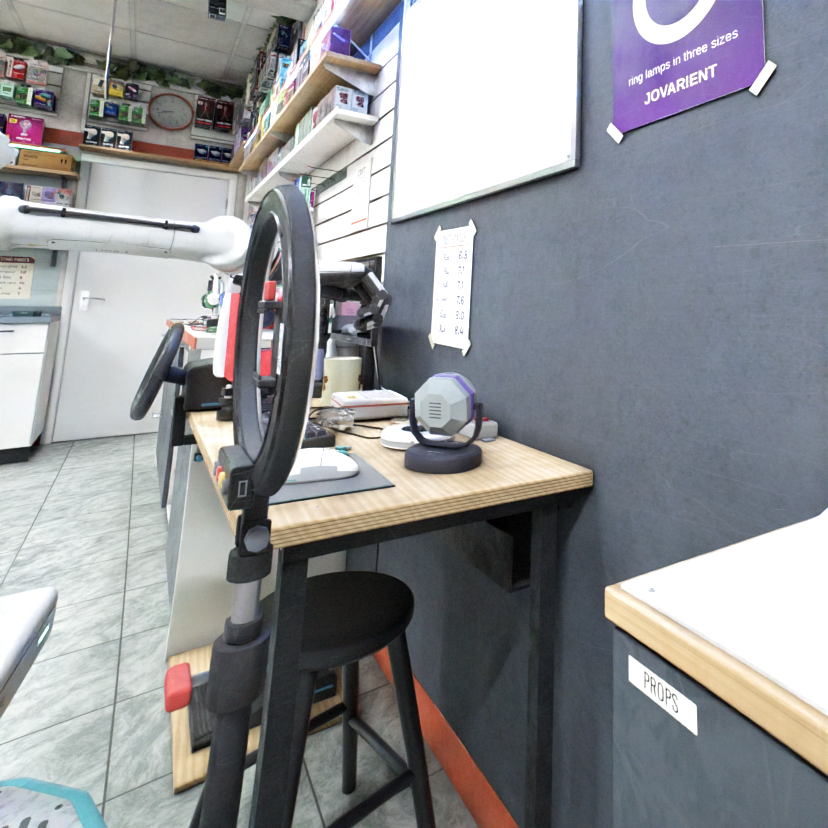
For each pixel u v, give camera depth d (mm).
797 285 696
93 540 2454
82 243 834
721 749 342
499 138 1311
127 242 860
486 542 1032
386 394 1402
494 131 1333
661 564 827
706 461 780
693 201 842
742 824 328
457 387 962
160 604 1941
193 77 4791
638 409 894
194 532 1697
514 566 1049
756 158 761
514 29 1302
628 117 969
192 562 1689
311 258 406
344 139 2314
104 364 4293
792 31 734
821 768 292
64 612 1907
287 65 3047
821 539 519
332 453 879
